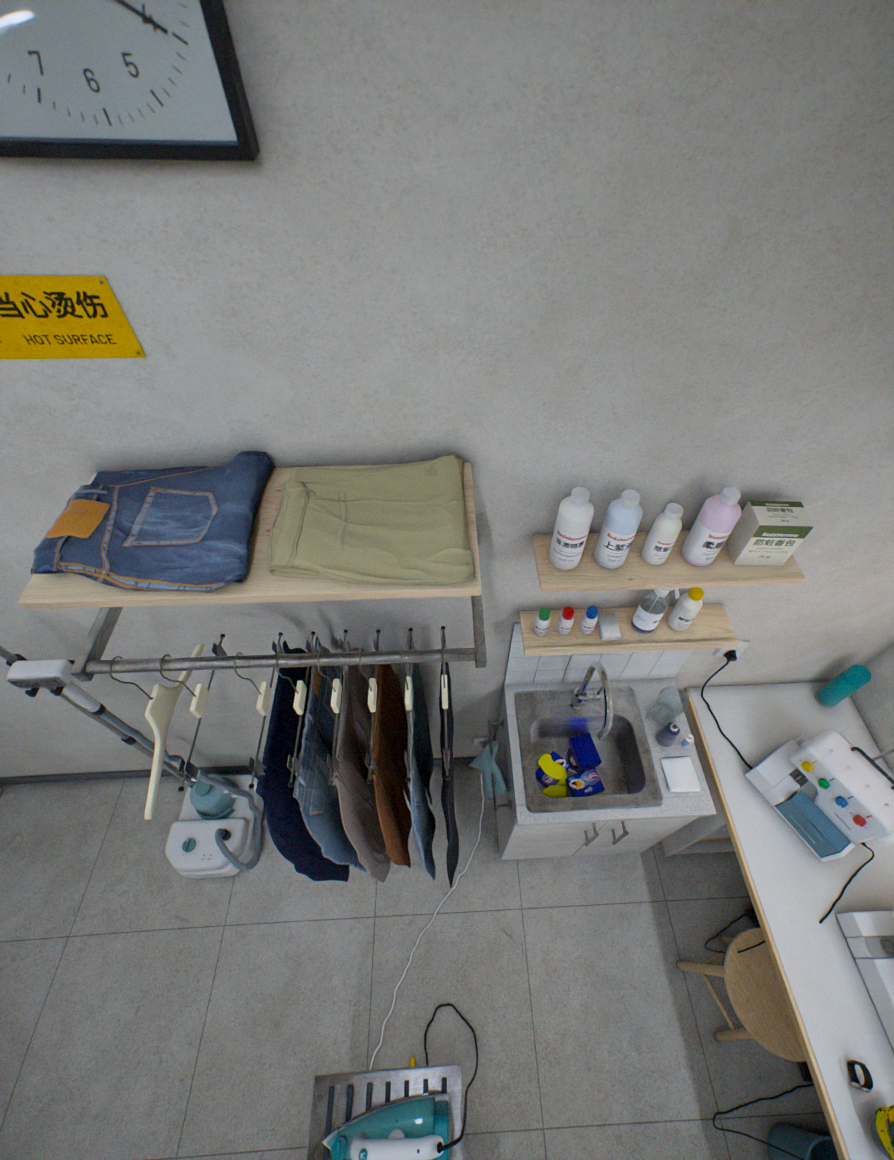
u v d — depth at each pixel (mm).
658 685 1792
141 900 2110
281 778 1154
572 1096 1776
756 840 1583
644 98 591
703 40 558
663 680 1804
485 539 1189
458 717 2019
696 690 1888
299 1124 1733
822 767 1464
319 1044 1849
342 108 585
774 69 579
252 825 2151
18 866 2184
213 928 2053
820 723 1814
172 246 686
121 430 910
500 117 597
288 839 1188
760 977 1625
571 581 1100
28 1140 1708
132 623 1396
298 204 655
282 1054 1834
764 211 686
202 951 2009
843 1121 1225
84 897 2116
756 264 739
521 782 1589
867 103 607
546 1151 1701
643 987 1953
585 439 975
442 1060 1826
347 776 1145
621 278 745
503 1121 1740
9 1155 1684
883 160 651
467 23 539
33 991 1939
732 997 1595
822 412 949
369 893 2130
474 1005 1916
